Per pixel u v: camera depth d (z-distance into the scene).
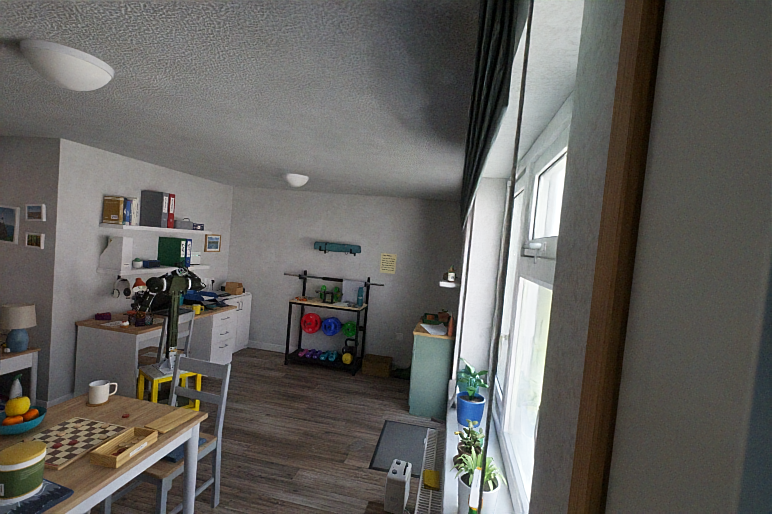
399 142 2.172
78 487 1.229
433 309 4.662
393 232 4.737
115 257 3.276
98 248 3.303
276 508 2.183
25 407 1.517
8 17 1.151
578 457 0.159
